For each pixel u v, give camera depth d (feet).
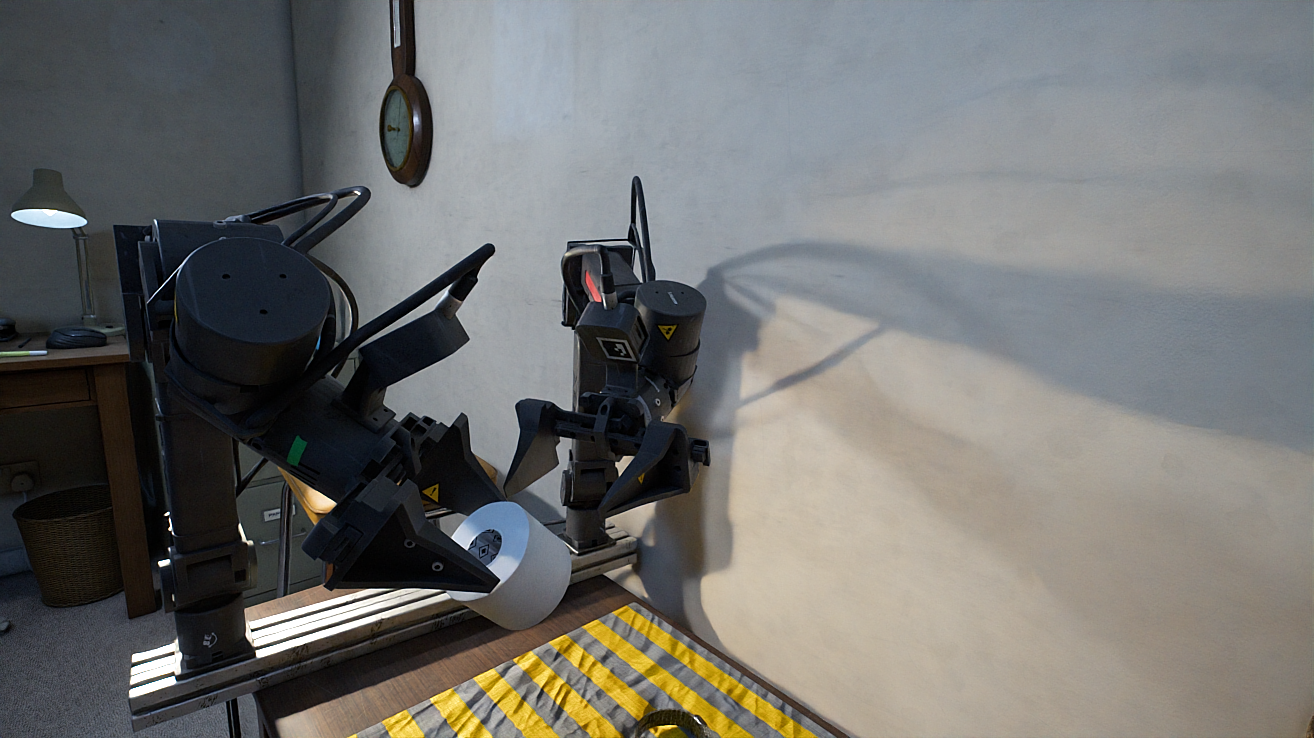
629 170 3.122
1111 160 1.698
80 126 5.953
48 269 5.974
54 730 4.322
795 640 2.670
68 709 4.511
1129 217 1.682
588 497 3.007
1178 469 1.663
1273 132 1.468
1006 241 1.908
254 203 7.004
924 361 2.133
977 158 1.943
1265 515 1.548
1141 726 1.786
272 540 5.713
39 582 5.639
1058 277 1.818
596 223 3.359
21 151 5.719
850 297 2.310
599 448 1.649
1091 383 1.786
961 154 1.976
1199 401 1.617
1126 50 1.650
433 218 4.819
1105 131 1.701
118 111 6.114
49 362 4.861
